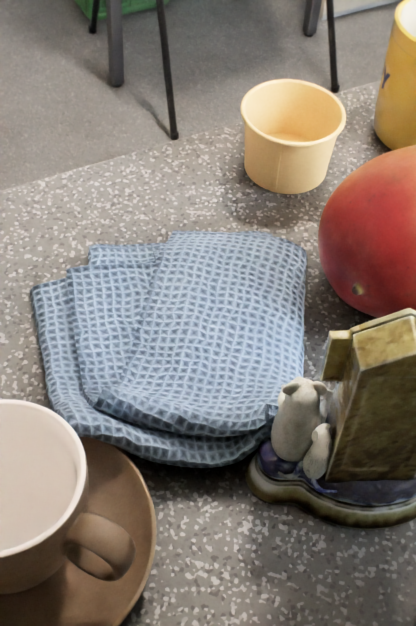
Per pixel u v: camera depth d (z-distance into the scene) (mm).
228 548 449
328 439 425
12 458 429
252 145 609
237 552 448
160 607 427
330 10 2143
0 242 579
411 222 486
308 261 585
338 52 2379
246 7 2497
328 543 454
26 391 504
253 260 552
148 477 473
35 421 407
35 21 2384
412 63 603
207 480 474
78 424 444
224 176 636
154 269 544
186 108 2177
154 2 2443
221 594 433
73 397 475
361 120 689
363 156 660
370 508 455
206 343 506
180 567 441
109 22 2080
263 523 459
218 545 450
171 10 2463
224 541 451
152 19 2427
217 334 511
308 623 427
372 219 492
